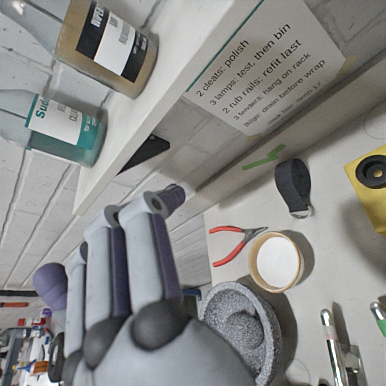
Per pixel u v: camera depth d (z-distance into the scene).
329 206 0.490
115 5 0.311
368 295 0.403
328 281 0.455
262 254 0.542
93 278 0.098
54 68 0.374
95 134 0.367
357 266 0.425
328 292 0.451
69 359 0.094
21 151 0.521
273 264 0.534
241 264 0.626
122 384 0.071
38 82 0.391
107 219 0.116
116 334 0.082
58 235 0.914
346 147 0.494
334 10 0.337
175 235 1.014
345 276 0.436
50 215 0.775
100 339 0.081
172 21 0.269
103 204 0.744
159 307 0.077
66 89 0.406
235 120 0.493
